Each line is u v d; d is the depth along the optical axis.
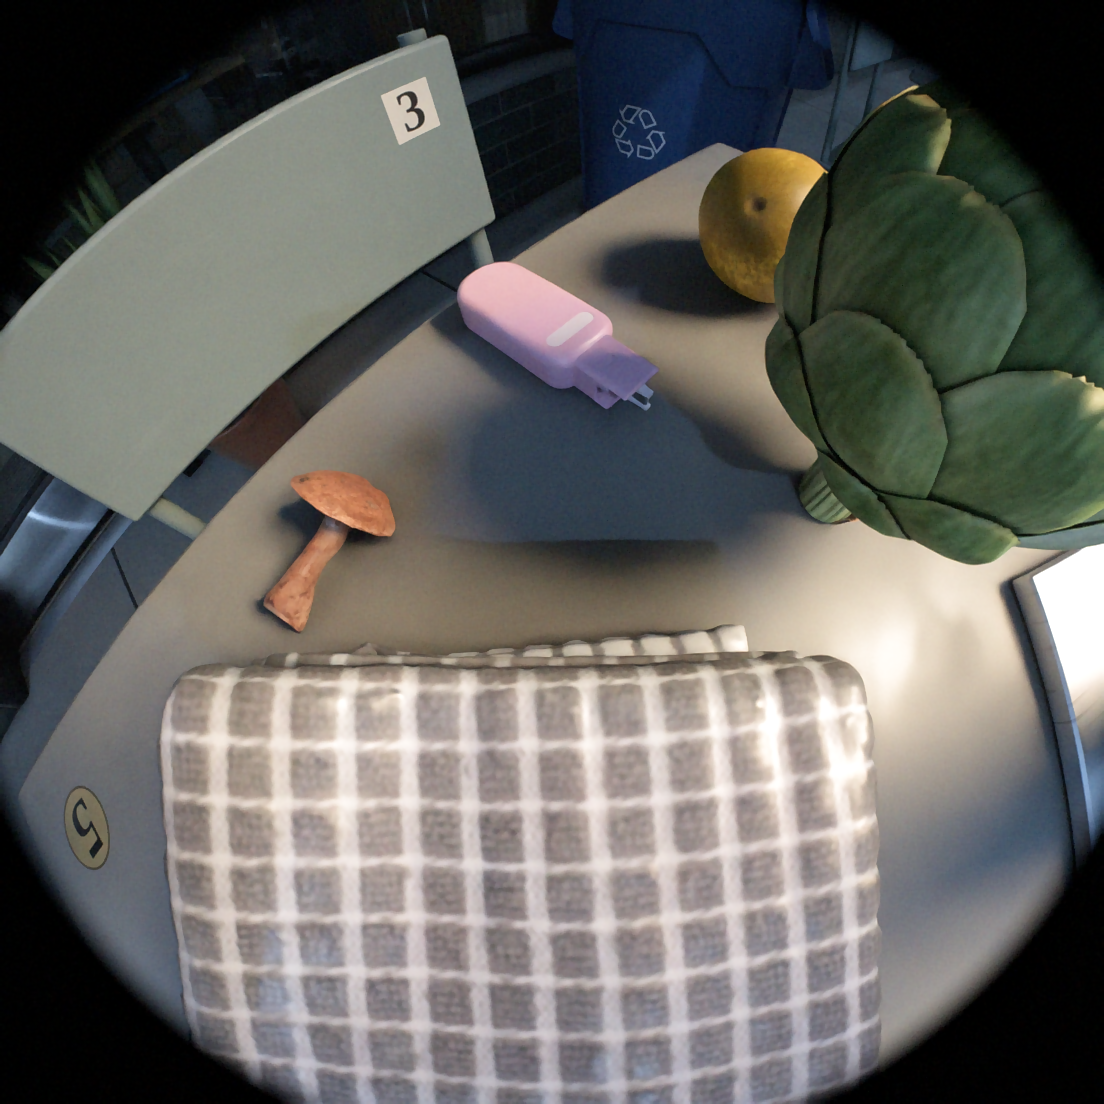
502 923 0.064
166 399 0.218
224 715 0.064
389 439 0.166
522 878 0.067
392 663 0.087
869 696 0.128
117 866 0.115
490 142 1.038
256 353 0.249
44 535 0.852
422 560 0.150
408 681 0.080
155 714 0.136
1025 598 0.127
